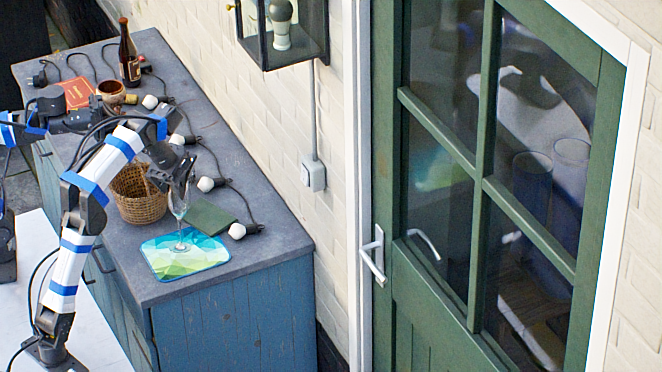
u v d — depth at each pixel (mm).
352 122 2990
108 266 3664
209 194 3651
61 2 5742
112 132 3289
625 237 2067
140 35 4308
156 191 3624
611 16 1923
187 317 3446
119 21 3940
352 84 2925
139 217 3525
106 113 3233
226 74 3789
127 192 3613
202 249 3467
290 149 3452
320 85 3110
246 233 3493
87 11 5285
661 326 2046
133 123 3099
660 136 1898
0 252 3418
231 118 3877
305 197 3465
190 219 3550
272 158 3622
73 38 5726
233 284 3454
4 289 3378
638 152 1963
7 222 3362
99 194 3017
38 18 4978
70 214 3054
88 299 3341
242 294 3489
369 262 3100
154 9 4309
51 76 4131
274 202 3617
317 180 3247
